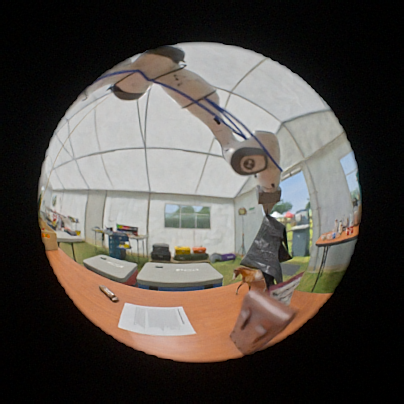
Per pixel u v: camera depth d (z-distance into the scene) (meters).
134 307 0.159
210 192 3.667
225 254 3.174
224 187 3.500
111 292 0.166
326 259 0.467
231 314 0.176
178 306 0.232
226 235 3.572
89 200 2.493
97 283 0.174
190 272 0.668
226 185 3.424
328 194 0.693
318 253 0.714
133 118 1.363
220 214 3.699
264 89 0.709
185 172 2.842
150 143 1.998
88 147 1.368
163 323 0.125
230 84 0.885
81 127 0.722
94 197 2.601
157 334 0.068
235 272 0.305
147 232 2.961
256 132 0.211
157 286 0.458
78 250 1.122
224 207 3.805
